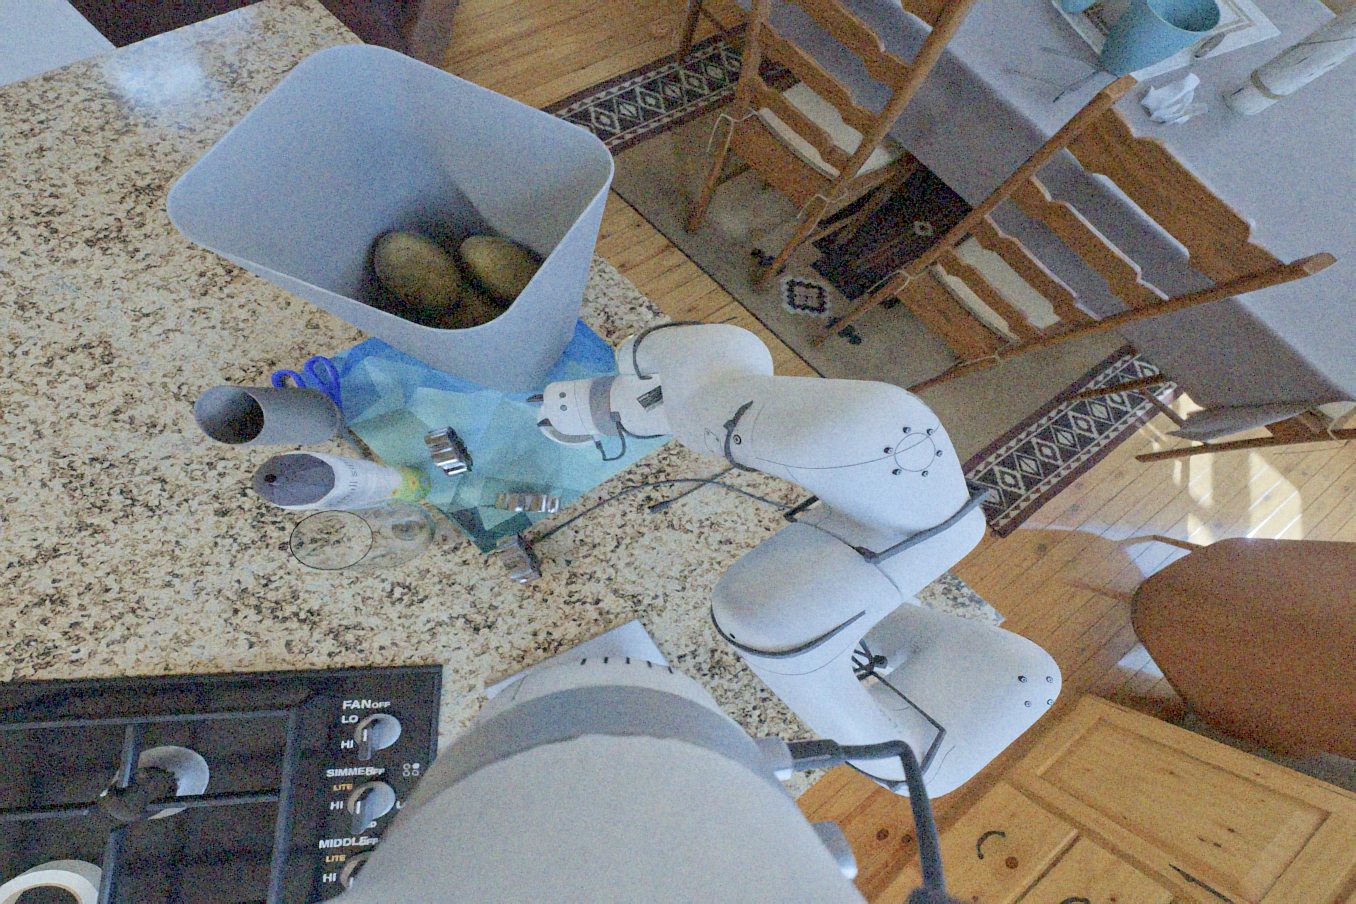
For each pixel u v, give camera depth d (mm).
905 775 113
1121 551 1679
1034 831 1191
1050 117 976
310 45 627
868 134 968
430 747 496
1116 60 979
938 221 1817
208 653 493
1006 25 1006
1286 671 1078
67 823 448
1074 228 802
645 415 399
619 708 81
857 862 1390
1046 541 1649
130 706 470
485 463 562
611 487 577
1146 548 1694
